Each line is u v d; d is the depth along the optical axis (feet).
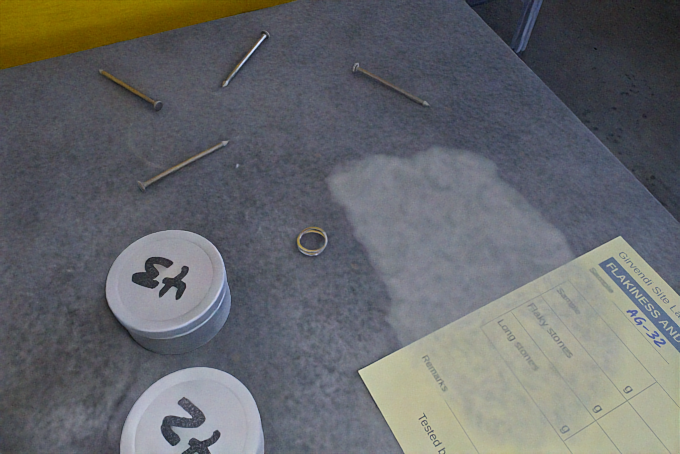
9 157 1.346
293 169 1.347
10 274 1.161
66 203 1.271
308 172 1.343
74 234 1.222
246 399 0.905
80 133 1.398
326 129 1.428
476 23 1.707
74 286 1.148
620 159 5.225
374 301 1.147
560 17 6.506
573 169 1.371
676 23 6.498
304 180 1.328
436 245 1.231
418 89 1.526
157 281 1.026
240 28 1.662
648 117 5.566
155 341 1.015
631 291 1.173
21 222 1.237
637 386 1.054
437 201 1.302
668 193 5.001
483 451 0.978
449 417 1.011
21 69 1.530
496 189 1.328
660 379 1.063
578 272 1.196
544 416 1.016
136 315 0.987
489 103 1.501
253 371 1.054
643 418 1.019
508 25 6.390
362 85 1.529
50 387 1.026
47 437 0.976
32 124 1.411
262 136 1.408
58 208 1.262
